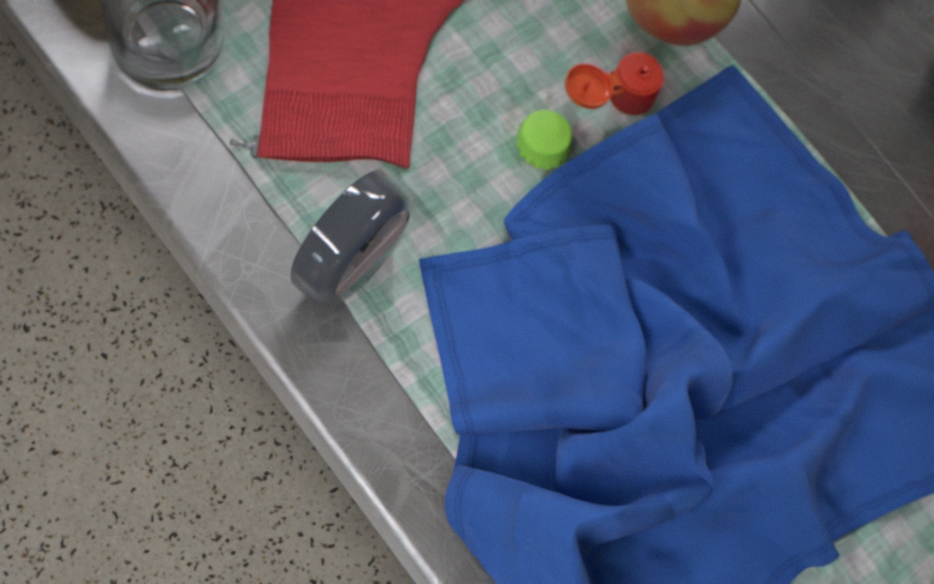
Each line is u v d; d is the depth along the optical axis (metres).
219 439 1.684
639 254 0.760
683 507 0.703
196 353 1.702
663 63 0.783
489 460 0.737
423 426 0.742
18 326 1.701
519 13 0.785
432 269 0.754
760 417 0.747
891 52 0.792
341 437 0.739
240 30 0.777
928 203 0.776
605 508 0.688
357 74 0.770
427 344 0.749
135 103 0.769
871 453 0.745
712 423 0.745
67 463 1.673
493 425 0.724
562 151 0.760
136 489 1.670
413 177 0.762
